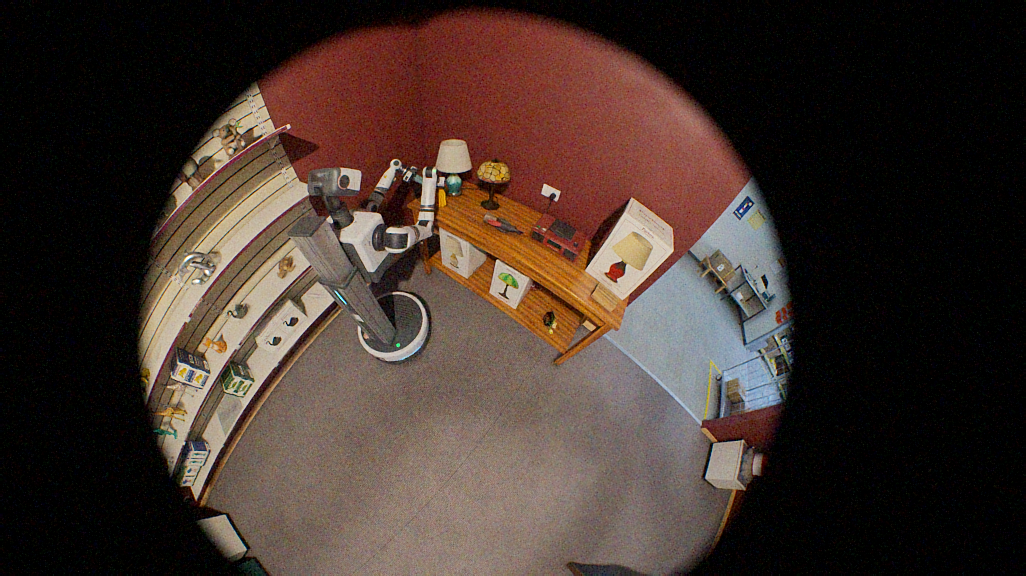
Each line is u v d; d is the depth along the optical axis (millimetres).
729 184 294
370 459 1242
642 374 1537
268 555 686
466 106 834
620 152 605
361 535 979
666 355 1619
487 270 1695
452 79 689
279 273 899
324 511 1022
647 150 503
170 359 443
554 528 1043
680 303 1934
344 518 1023
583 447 1301
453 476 1227
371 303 963
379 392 1449
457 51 502
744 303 1774
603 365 1573
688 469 1101
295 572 680
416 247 2051
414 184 1495
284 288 871
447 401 1444
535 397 1465
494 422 1389
